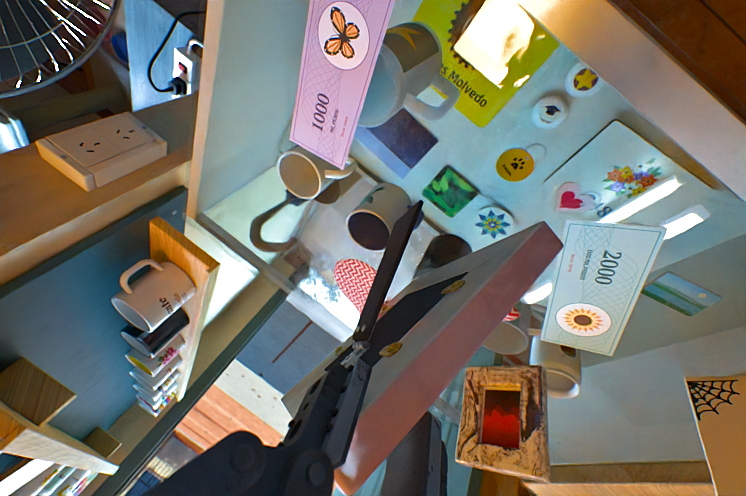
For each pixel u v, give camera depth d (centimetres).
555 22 20.8
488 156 65.6
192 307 67.2
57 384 49.1
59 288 45.4
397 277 181.8
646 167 54.8
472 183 70.5
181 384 113.5
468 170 69.2
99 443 108.0
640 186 56.8
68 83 195.5
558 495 55.5
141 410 135.4
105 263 50.5
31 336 47.5
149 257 60.8
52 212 40.6
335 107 29.7
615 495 48.3
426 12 55.3
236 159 51.6
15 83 181.6
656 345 55.0
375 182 79.6
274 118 53.1
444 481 11.2
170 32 78.2
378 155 75.9
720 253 56.6
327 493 8.1
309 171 59.0
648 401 50.3
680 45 84.2
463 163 68.7
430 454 11.0
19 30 38.4
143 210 50.9
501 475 169.2
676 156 53.0
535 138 60.1
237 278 144.7
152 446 131.0
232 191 58.7
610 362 59.9
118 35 157.3
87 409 89.1
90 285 51.1
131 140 47.0
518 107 58.2
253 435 7.9
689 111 20.7
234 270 130.3
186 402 143.3
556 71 52.9
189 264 55.7
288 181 55.1
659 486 42.9
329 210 173.0
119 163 44.7
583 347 34.1
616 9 19.4
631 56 20.3
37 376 48.6
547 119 56.7
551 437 59.8
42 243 40.0
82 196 43.1
